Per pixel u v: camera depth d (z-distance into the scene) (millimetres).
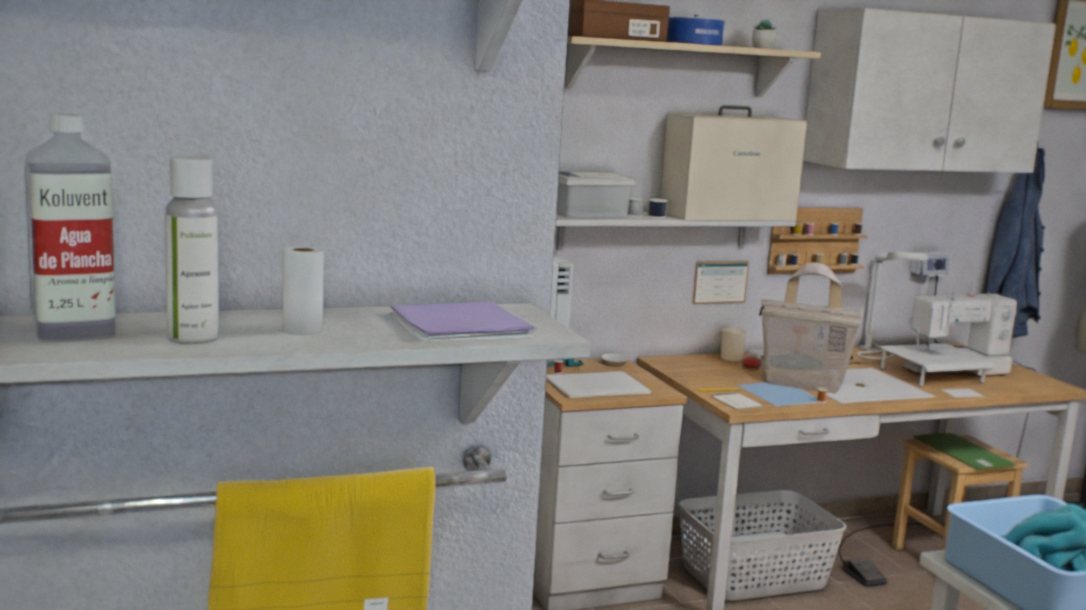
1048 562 2337
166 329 1344
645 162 4063
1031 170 4324
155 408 1452
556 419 3668
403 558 1520
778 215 4066
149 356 1229
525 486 1665
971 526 2410
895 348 4221
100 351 1237
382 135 1472
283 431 1518
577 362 4054
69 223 1236
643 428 3741
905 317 4629
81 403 1418
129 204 1384
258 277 1459
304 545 1463
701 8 4001
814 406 3739
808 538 3965
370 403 1551
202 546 1515
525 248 1578
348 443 1554
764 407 3696
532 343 1378
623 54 3938
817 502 4682
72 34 1319
